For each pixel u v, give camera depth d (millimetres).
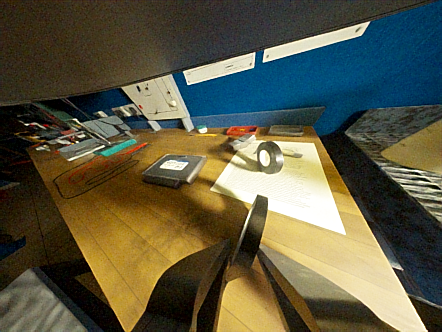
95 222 188
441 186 177
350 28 209
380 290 87
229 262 116
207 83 397
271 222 142
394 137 303
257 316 86
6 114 3722
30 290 200
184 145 419
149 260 129
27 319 170
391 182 191
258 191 185
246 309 90
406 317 76
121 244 150
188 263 50
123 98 656
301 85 306
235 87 374
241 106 424
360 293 87
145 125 798
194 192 208
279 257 60
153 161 348
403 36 197
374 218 201
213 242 134
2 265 853
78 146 622
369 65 237
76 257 811
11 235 1084
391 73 235
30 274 222
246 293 97
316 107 329
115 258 137
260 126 444
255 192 184
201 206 179
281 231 131
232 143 308
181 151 377
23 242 987
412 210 158
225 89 392
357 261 102
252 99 387
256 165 244
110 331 159
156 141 523
